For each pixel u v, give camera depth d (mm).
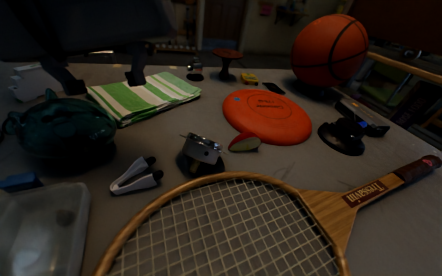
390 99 1518
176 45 3004
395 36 599
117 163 285
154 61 2552
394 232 272
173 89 487
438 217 309
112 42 182
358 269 223
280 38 3819
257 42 3685
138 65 199
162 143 336
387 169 388
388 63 620
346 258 214
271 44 3833
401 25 582
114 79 496
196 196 263
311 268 215
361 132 399
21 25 175
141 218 215
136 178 270
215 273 196
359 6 691
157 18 173
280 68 3335
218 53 569
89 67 527
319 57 525
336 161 380
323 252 232
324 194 281
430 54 2502
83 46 183
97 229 209
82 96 409
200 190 260
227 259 208
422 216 304
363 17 682
